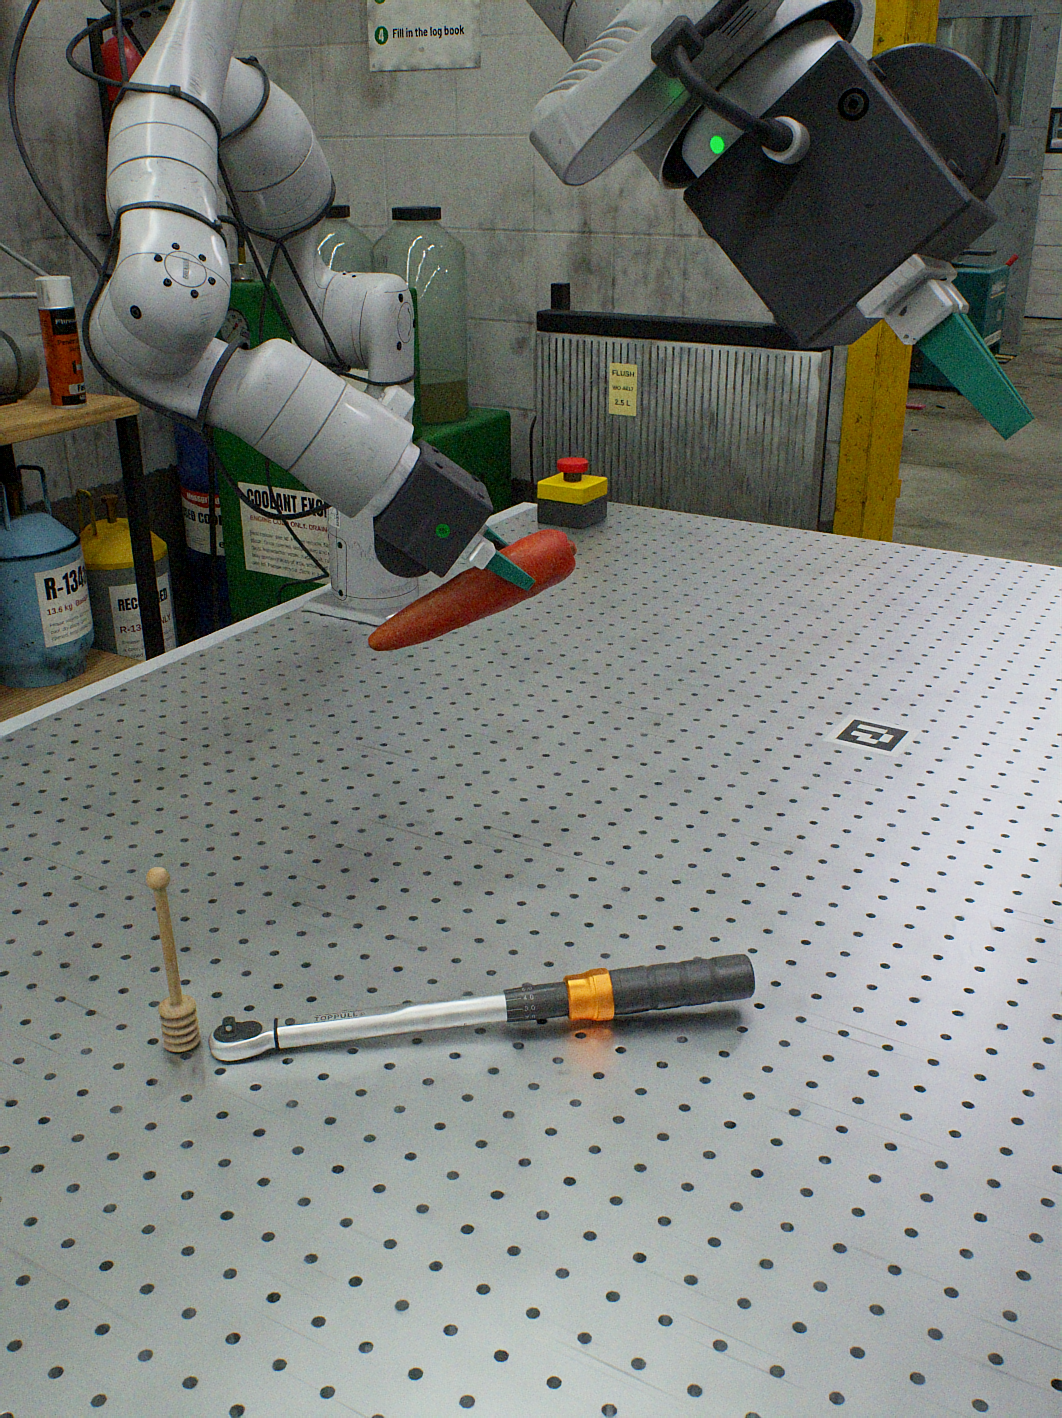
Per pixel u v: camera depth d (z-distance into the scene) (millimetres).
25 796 1003
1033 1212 607
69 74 2838
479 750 1076
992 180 372
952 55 349
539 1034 733
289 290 1216
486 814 974
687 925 834
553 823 960
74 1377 527
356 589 1362
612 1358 536
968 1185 624
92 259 832
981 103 350
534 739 1095
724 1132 659
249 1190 624
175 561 3417
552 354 2650
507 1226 602
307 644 1305
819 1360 534
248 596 2986
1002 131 360
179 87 834
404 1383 525
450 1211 611
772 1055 715
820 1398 517
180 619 3475
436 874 894
